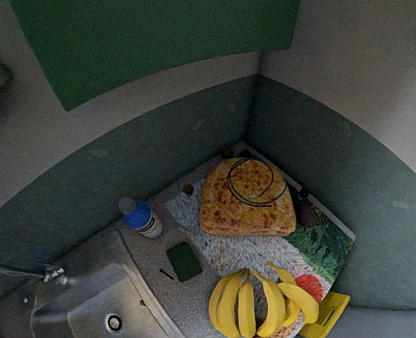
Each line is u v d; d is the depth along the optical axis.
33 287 0.281
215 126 0.487
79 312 0.373
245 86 0.446
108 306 0.408
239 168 0.499
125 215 0.305
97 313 0.384
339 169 0.381
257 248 0.399
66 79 0.080
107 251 0.390
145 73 0.120
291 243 0.399
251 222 0.390
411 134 0.175
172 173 0.502
